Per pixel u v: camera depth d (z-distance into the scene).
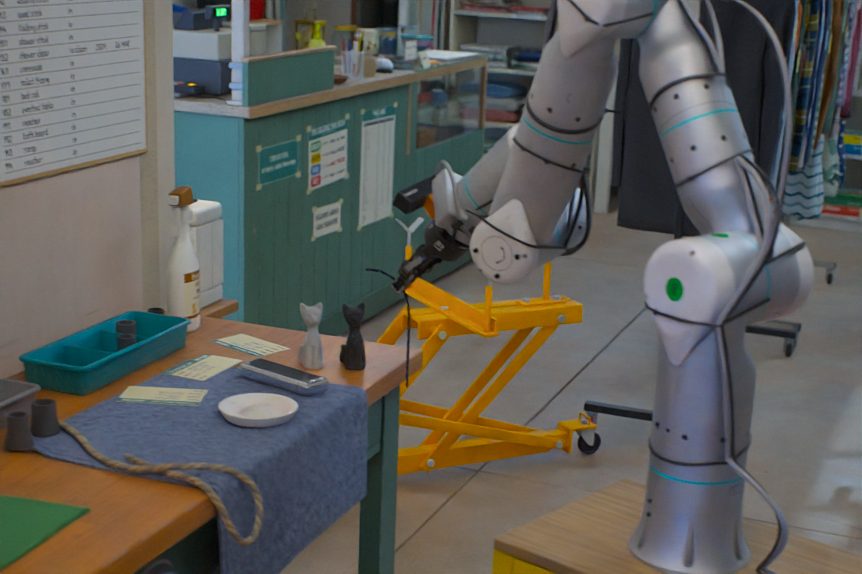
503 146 2.106
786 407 4.698
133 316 2.558
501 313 3.862
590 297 5.964
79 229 2.472
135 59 2.545
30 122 2.293
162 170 2.694
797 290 1.796
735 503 1.822
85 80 2.415
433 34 7.664
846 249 7.107
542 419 4.476
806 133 4.678
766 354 5.277
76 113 2.404
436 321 3.773
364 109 5.108
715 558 1.818
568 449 4.128
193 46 4.470
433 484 3.923
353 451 2.328
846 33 5.209
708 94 1.802
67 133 2.388
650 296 1.770
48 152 2.347
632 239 7.105
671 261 1.734
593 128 1.934
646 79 1.841
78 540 1.749
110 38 2.465
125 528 1.789
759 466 4.168
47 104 2.327
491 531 3.640
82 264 2.495
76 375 2.246
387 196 5.420
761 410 4.657
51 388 2.272
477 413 3.934
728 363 1.724
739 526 1.845
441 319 3.779
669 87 1.810
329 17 8.576
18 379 2.323
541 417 4.493
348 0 8.506
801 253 1.801
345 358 2.459
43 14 2.285
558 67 1.882
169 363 2.439
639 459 4.179
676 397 1.778
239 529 1.984
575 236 2.122
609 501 2.037
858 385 4.963
